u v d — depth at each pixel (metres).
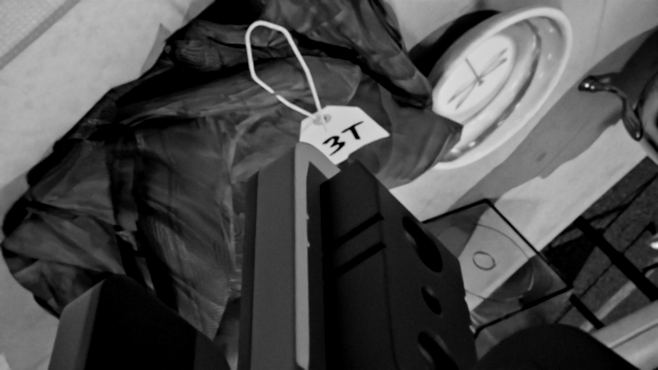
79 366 0.114
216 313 0.389
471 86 0.532
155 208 0.391
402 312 0.093
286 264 0.099
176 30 0.395
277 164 0.113
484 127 0.557
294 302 0.094
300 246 0.101
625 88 0.663
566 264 3.117
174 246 0.391
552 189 0.703
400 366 0.087
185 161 0.386
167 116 0.398
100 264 0.411
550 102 0.615
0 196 0.399
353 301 0.096
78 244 0.404
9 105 0.371
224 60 0.386
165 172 0.385
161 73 0.401
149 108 0.389
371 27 0.425
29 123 0.383
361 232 0.102
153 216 0.392
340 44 0.421
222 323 0.482
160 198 0.389
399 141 0.434
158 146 0.386
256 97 0.387
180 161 0.385
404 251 0.102
